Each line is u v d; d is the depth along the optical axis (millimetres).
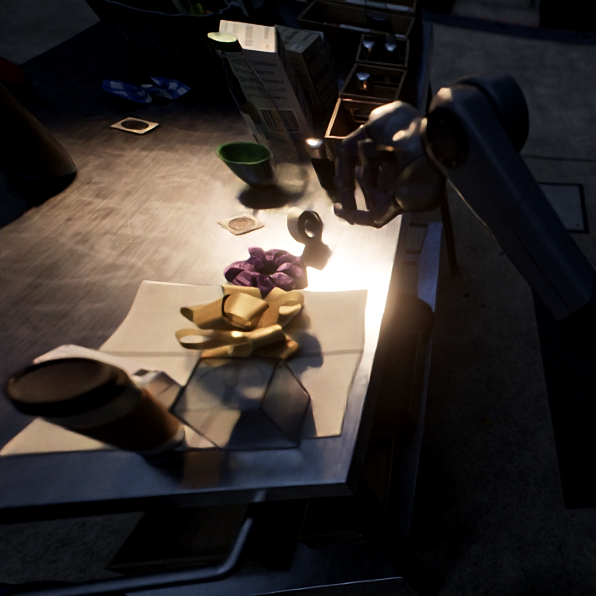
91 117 892
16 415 496
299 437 493
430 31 1439
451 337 1885
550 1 4637
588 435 1584
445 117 401
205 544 1028
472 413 1625
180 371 543
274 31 898
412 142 502
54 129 850
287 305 598
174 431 467
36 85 933
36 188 742
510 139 441
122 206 739
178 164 834
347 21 1315
